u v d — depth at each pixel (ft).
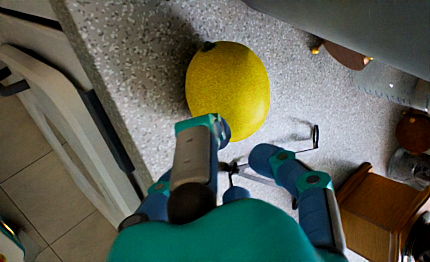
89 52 0.898
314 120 1.636
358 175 2.028
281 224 0.321
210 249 0.304
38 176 3.954
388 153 2.294
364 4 0.720
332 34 0.891
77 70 1.674
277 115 1.452
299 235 0.324
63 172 4.125
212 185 0.382
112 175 1.959
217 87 0.950
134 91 1.007
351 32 0.811
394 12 0.675
